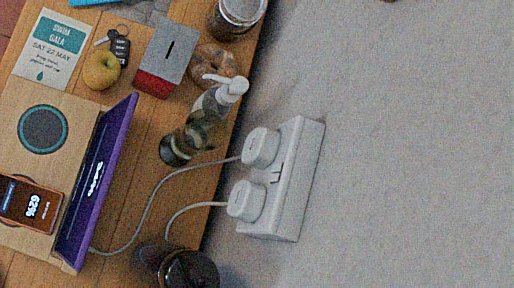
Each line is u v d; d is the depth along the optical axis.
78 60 0.713
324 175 0.413
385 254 0.298
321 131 0.439
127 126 0.509
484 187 0.238
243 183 0.471
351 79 0.421
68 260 0.524
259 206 0.449
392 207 0.307
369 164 0.350
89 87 0.704
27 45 0.718
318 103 0.473
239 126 0.722
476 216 0.237
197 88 0.701
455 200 0.255
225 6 0.632
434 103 0.298
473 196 0.243
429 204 0.274
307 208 0.423
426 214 0.274
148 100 0.698
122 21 0.725
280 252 0.446
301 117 0.441
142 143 0.686
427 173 0.284
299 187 0.429
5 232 0.643
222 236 0.628
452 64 0.293
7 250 0.658
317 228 0.394
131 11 0.726
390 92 0.353
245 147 0.503
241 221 0.495
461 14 0.298
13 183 0.645
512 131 0.231
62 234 0.626
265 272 0.464
